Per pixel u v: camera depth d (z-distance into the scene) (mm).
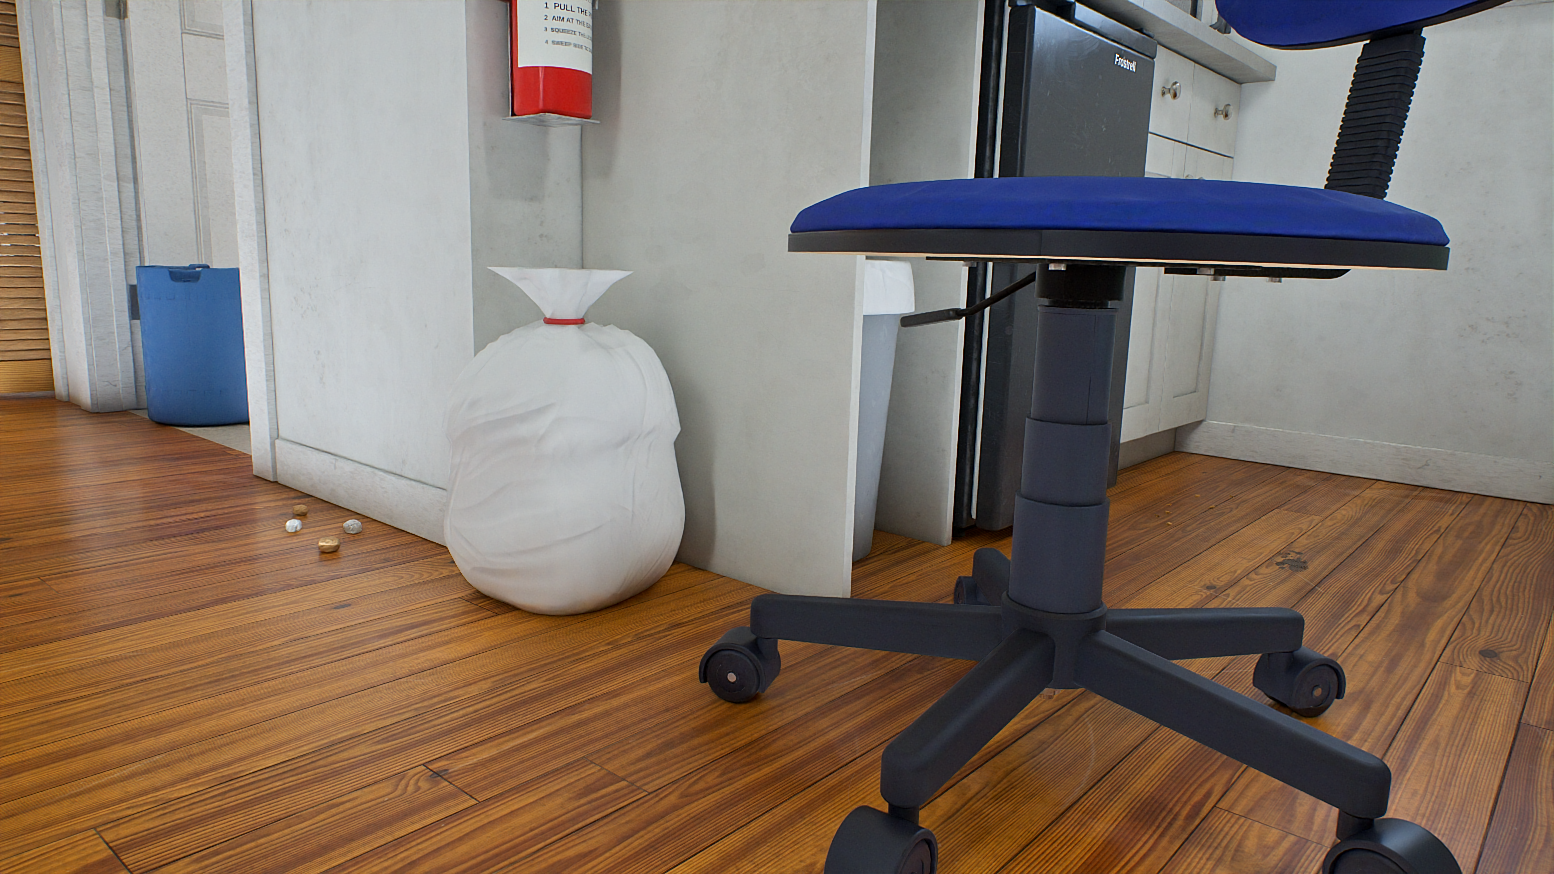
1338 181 941
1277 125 2260
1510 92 1982
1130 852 768
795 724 963
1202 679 802
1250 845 783
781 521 1320
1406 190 2114
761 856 749
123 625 1157
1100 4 1640
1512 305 2019
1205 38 1888
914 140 1535
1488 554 1635
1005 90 1464
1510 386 2037
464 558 1251
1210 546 1632
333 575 1355
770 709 993
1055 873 739
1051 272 837
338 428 1703
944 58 1485
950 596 1347
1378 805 689
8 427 2327
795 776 866
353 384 1650
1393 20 882
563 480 1167
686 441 1421
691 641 1162
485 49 1356
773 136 1253
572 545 1177
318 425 1752
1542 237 1976
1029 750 925
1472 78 2019
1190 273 880
